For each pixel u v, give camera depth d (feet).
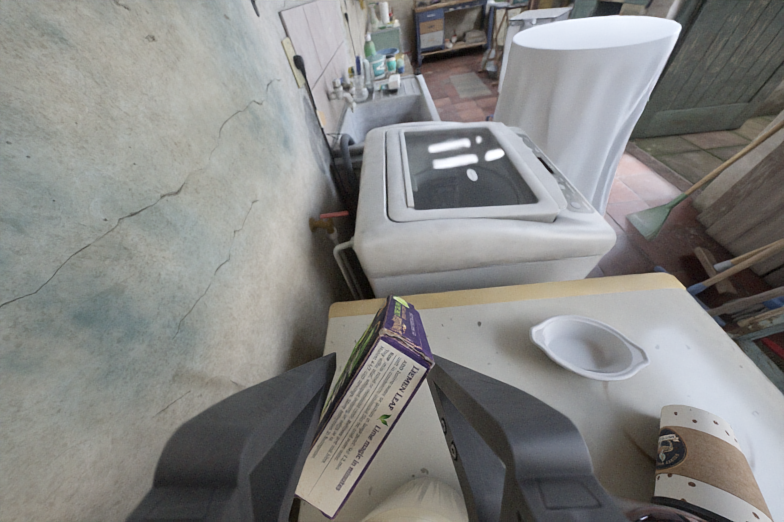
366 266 1.752
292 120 2.196
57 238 0.653
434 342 1.309
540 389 1.095
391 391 0.336
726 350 1.080
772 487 0.807
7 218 0.572
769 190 3.775
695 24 5.042
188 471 0.174
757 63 5.483
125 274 0.801
